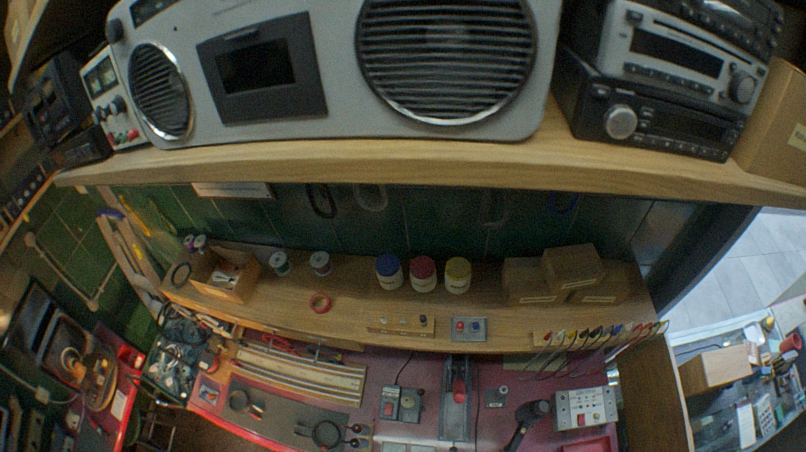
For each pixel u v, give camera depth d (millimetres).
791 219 2479
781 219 2489
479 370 873
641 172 189
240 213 692
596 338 556
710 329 819
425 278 648
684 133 193
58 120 149
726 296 1801
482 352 588
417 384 840
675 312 1783
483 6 147
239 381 770
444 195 606
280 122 201
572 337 557
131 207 734
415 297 681
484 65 163
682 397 545
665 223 625
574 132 213
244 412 685
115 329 912
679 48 147
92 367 544
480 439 704
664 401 610
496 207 622
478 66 164
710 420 726
